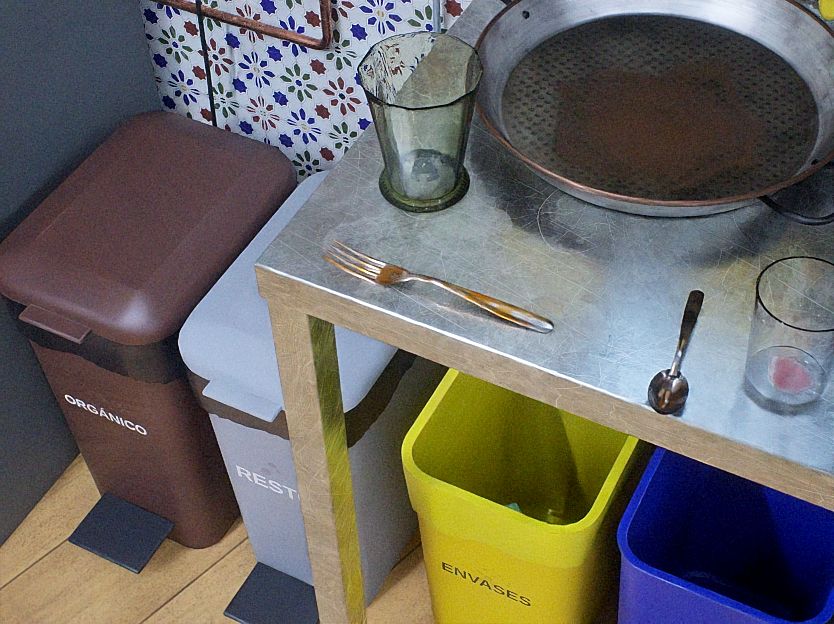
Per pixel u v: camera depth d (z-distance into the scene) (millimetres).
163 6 1809
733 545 1770
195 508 1810
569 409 1012
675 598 1364
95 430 1754
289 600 1757
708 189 1120
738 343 1006
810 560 1708
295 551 1724
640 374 988
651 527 1518
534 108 1199
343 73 1732
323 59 1732
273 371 1442
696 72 1226
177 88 1914
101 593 1853
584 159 1150
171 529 1841
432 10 1587
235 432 1564
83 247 1573
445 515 1458
